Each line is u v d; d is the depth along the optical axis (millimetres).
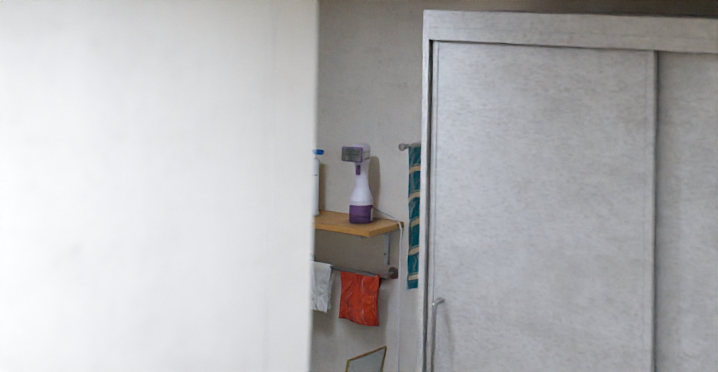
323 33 4367
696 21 2899
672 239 2986
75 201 1500
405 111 4152
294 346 1848
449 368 3331
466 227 3301
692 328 2957
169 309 1633
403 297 4151
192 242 1664
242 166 1741
